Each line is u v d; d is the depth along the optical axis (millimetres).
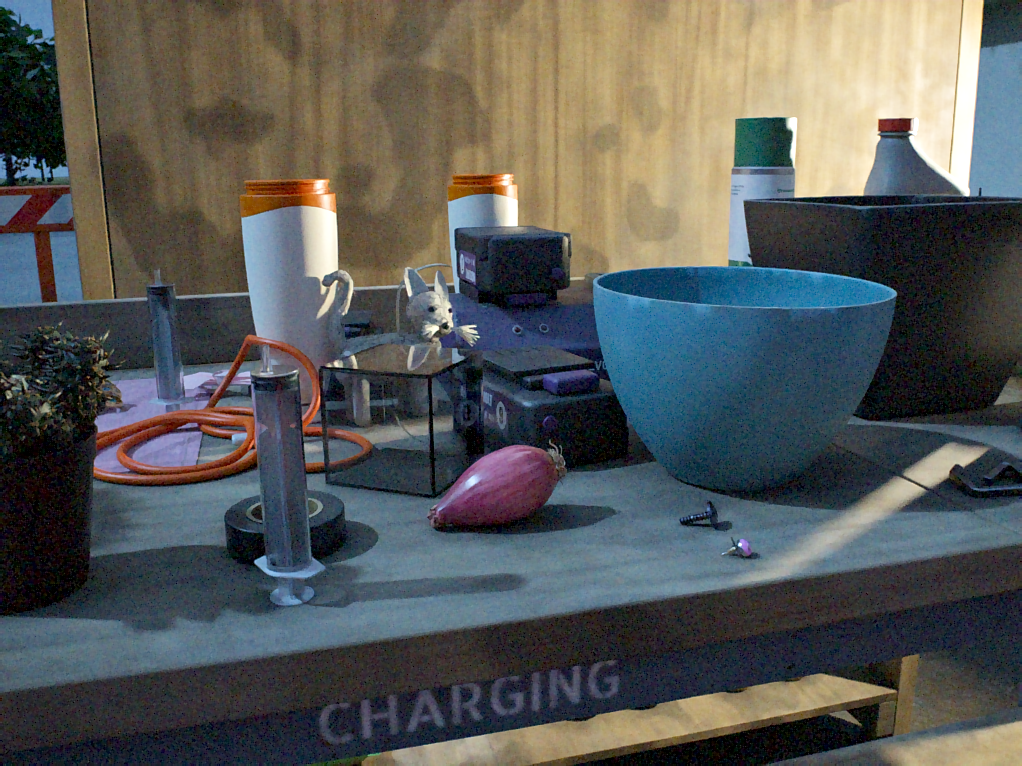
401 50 1122
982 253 657
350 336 775
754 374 486
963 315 675
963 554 463
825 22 1266
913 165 933
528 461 494
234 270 1126
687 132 1247
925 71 1327
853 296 592
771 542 477
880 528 492
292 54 1089
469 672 400
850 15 1274
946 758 1256
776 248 751
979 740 1293
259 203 655
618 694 446
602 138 1216
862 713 1628
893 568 452
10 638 383
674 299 646
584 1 1169
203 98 1073
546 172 1206
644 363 516
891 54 1305
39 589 407
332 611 407
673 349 497
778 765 1251
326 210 674
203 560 462
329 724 407
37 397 379
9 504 386
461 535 491
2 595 400
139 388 826
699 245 1290
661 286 641
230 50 1069
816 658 475
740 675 464
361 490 561
